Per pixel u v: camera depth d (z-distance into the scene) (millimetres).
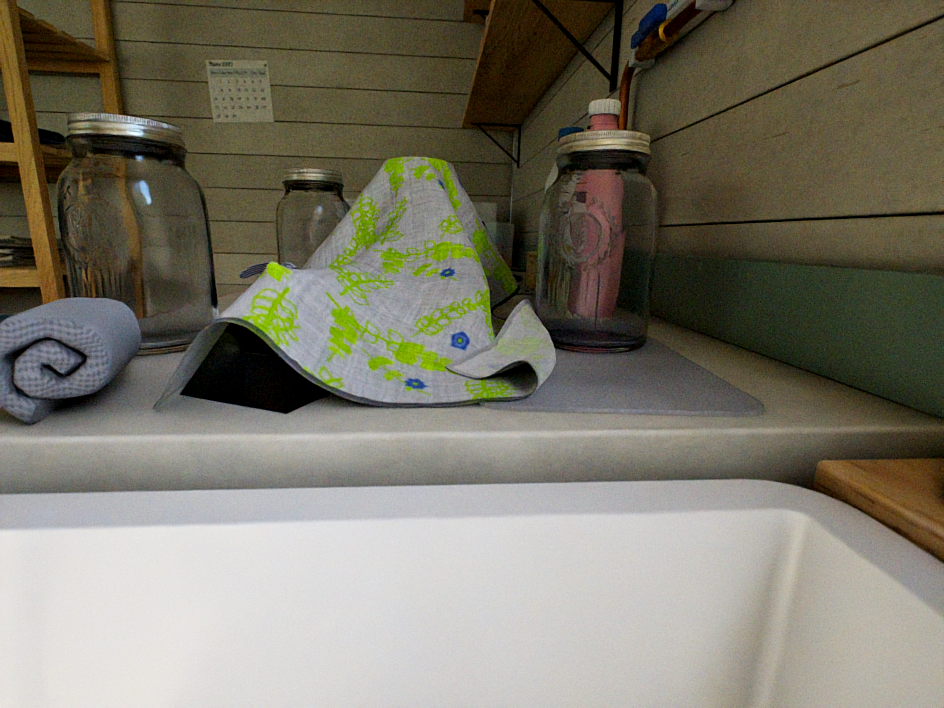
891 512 203
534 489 227
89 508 203
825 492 237
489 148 1813
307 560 202
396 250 446
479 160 1819
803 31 397
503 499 217
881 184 327
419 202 479
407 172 504
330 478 239
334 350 292
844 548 192
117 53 1648
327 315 305
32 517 196
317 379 266
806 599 210
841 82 360
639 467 252
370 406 274
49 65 1613
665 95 631
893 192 319
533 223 1454
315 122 1746
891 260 320
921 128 301
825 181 374
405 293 383
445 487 227
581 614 218
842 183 358
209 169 1752
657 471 253
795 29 405
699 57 551
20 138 1296
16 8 1252
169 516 199
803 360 374
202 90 1693
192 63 1672
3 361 229
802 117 397
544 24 884
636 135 375
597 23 875
